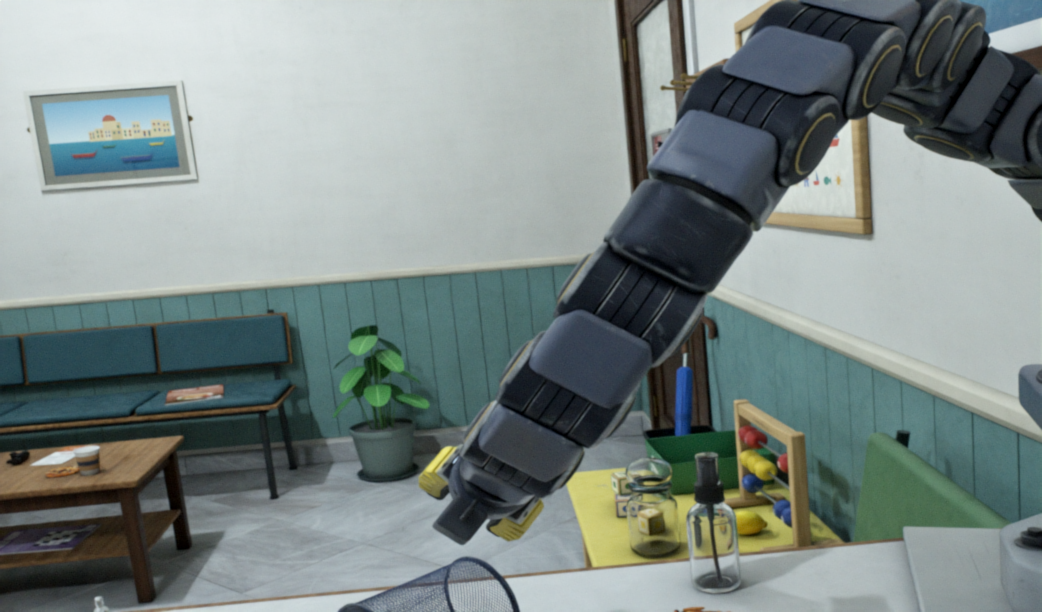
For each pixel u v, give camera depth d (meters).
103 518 3.189
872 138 1.551
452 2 3.954
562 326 0.416
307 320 4.117
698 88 0.426
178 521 3.244
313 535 3.307
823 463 1.943
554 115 4.051
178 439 3.213
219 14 3.907
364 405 4.190
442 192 4.073
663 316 0.407
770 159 0.406
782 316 2.064
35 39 3.880
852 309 1.717
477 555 3.014
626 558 1.784
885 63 0.429
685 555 1.777
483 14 3.969
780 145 0.407
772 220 2.061
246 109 3.972
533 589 0.796
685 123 0.422
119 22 3.889
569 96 4.042
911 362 1.472
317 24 3.936
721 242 0.410
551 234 4.129
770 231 2.145
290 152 4.010
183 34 3.911
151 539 2.947
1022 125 0.586
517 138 4.057
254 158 4.005
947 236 1.340
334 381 4.166
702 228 0.406
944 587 0.715
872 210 1.583
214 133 3.979
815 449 1.983
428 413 4.213
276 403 3.707
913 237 1.445
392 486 3.798
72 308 4.049
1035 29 1.070
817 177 1.793
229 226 4.042
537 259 4.126
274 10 3.917
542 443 0.446
